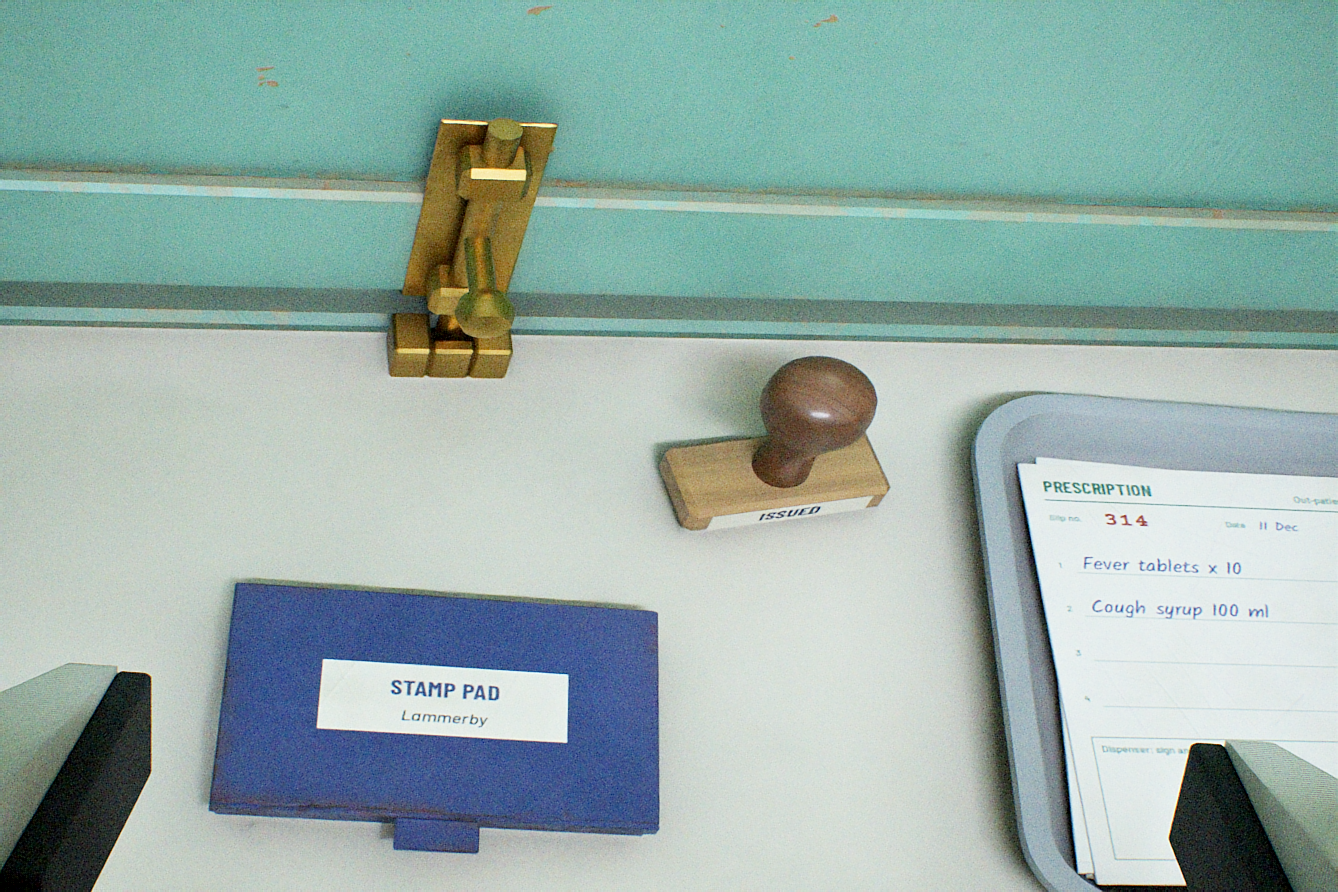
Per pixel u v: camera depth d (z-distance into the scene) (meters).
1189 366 0.701
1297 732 0.621
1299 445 0.672
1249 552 0.654
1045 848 0.570
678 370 0.663
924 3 0.545
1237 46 0.573
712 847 0.576
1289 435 0.668
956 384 0.680
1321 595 0.649
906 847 0.587
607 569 0.618
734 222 0.614
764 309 0.670
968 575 0.640
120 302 0.627
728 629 0.615
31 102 0.547
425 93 0.559
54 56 0.532
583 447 0.640
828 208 0.614
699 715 0.598
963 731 0.610
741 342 0.673
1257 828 0.125
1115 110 0.594
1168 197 0.637
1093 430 0.660
